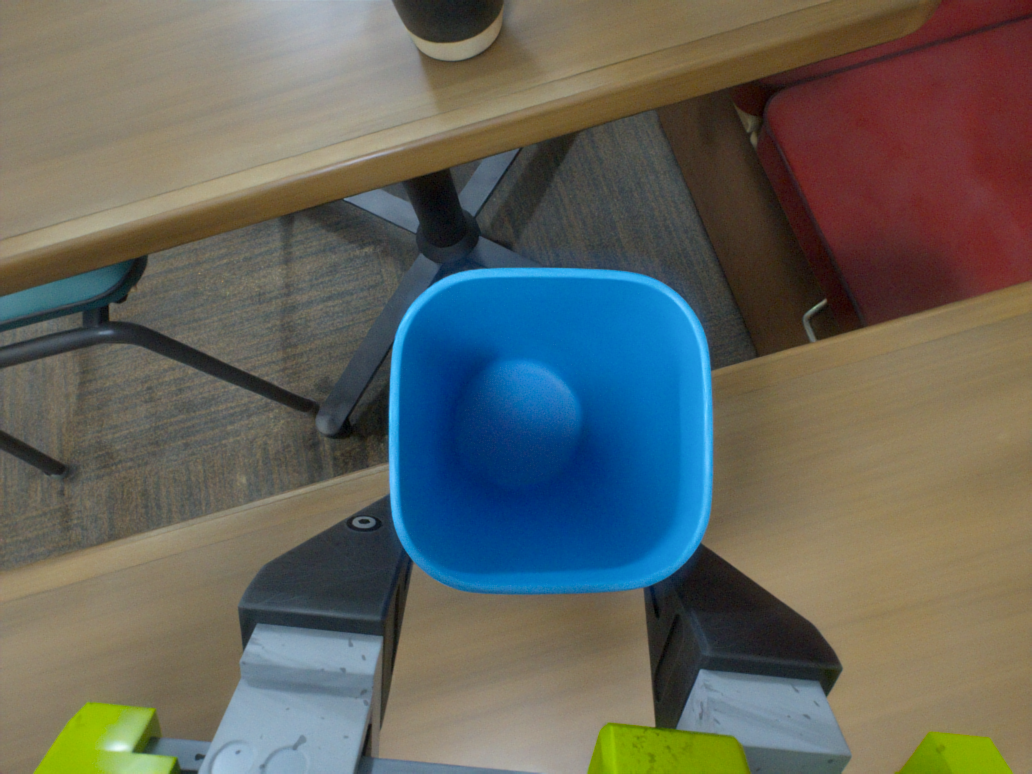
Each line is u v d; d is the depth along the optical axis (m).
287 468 1.107
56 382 1.203
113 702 0.293
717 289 1.132
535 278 0.126
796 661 0.116
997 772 0.106
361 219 1.248
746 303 0.985
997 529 0.280
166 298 1.236
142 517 1.105
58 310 0.717
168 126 0.394
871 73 0.704
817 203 0.668
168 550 0.313
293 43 0.405
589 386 0.205
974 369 0.302
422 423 0.152
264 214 0.395
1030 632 0.267
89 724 0.109
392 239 1.228
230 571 0.306
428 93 0.383
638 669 0.276
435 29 0.356
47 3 0.438
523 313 0.156
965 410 0.297
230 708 0.103
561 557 0.141
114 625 0.304
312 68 0.398
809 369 0.310
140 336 0.763
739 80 0.394
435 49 0.374
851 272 0.641
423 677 0.284
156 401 1.171
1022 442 0.290
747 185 0.865
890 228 0.639
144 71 0.410
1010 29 0.706
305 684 0.109
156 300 1.237
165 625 0.302
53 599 0.311
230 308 1.216
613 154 1.239
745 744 0.105
